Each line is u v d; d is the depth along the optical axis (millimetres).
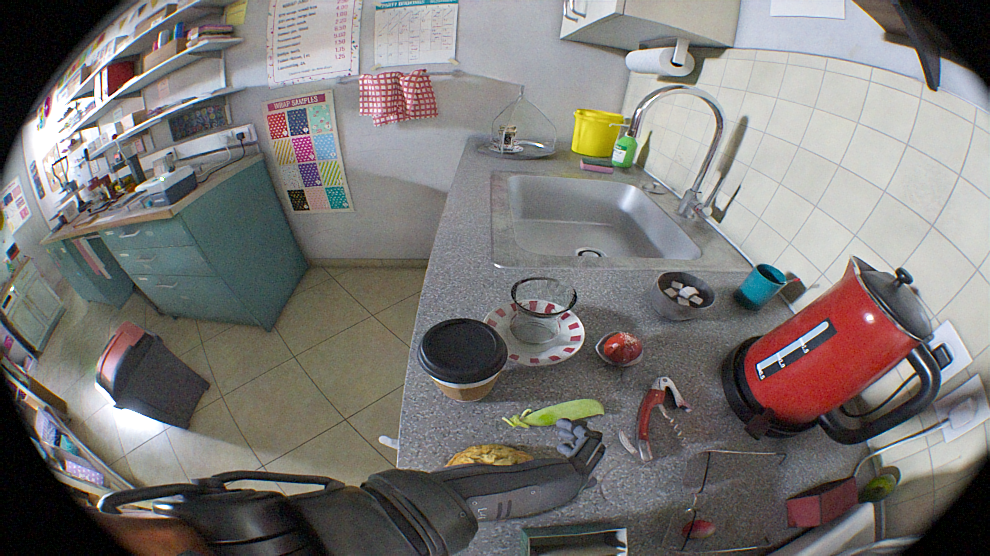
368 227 1491
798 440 221
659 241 697
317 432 883
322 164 1164
